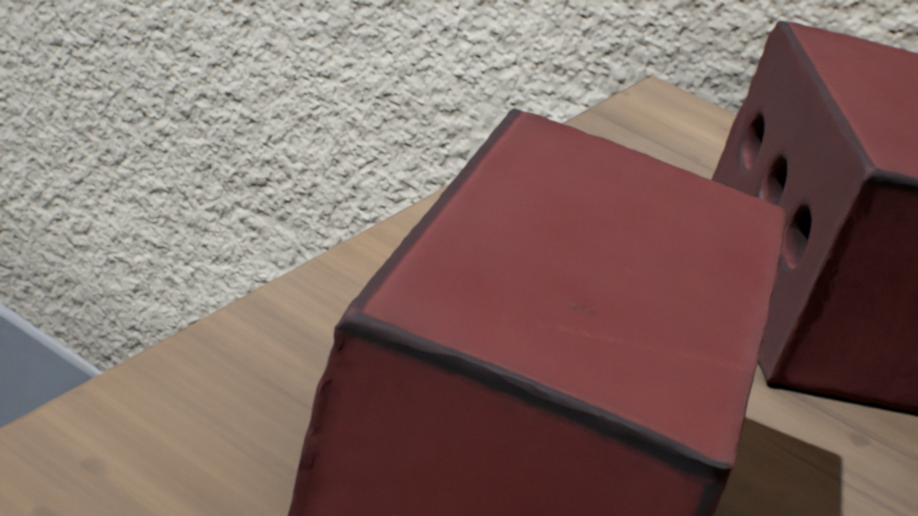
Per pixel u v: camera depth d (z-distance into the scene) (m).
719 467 0.148
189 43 0.521
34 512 0.183
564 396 0.151
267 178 0.523
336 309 0.245
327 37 0.484
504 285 0.167
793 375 0.259
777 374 0.259
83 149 0.575
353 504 0.167
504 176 0.194
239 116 0.520
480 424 0.155
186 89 0.530
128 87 0.547
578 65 0.433
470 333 0.157
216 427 0.208
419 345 0.153
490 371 0.152
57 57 0.563
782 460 0.241
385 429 0.160
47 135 0.584
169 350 0.221
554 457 0.154
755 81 0.304
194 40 0.519
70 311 0.618
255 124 0.517
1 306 0.573
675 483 0.151
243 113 0.518
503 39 0.445
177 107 0.536
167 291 0.577
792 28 0.294
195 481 0.196
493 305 0.163
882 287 0.249
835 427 0.255
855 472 0.243
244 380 0.220
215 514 0.192
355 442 0.162
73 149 0.578
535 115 0.215
